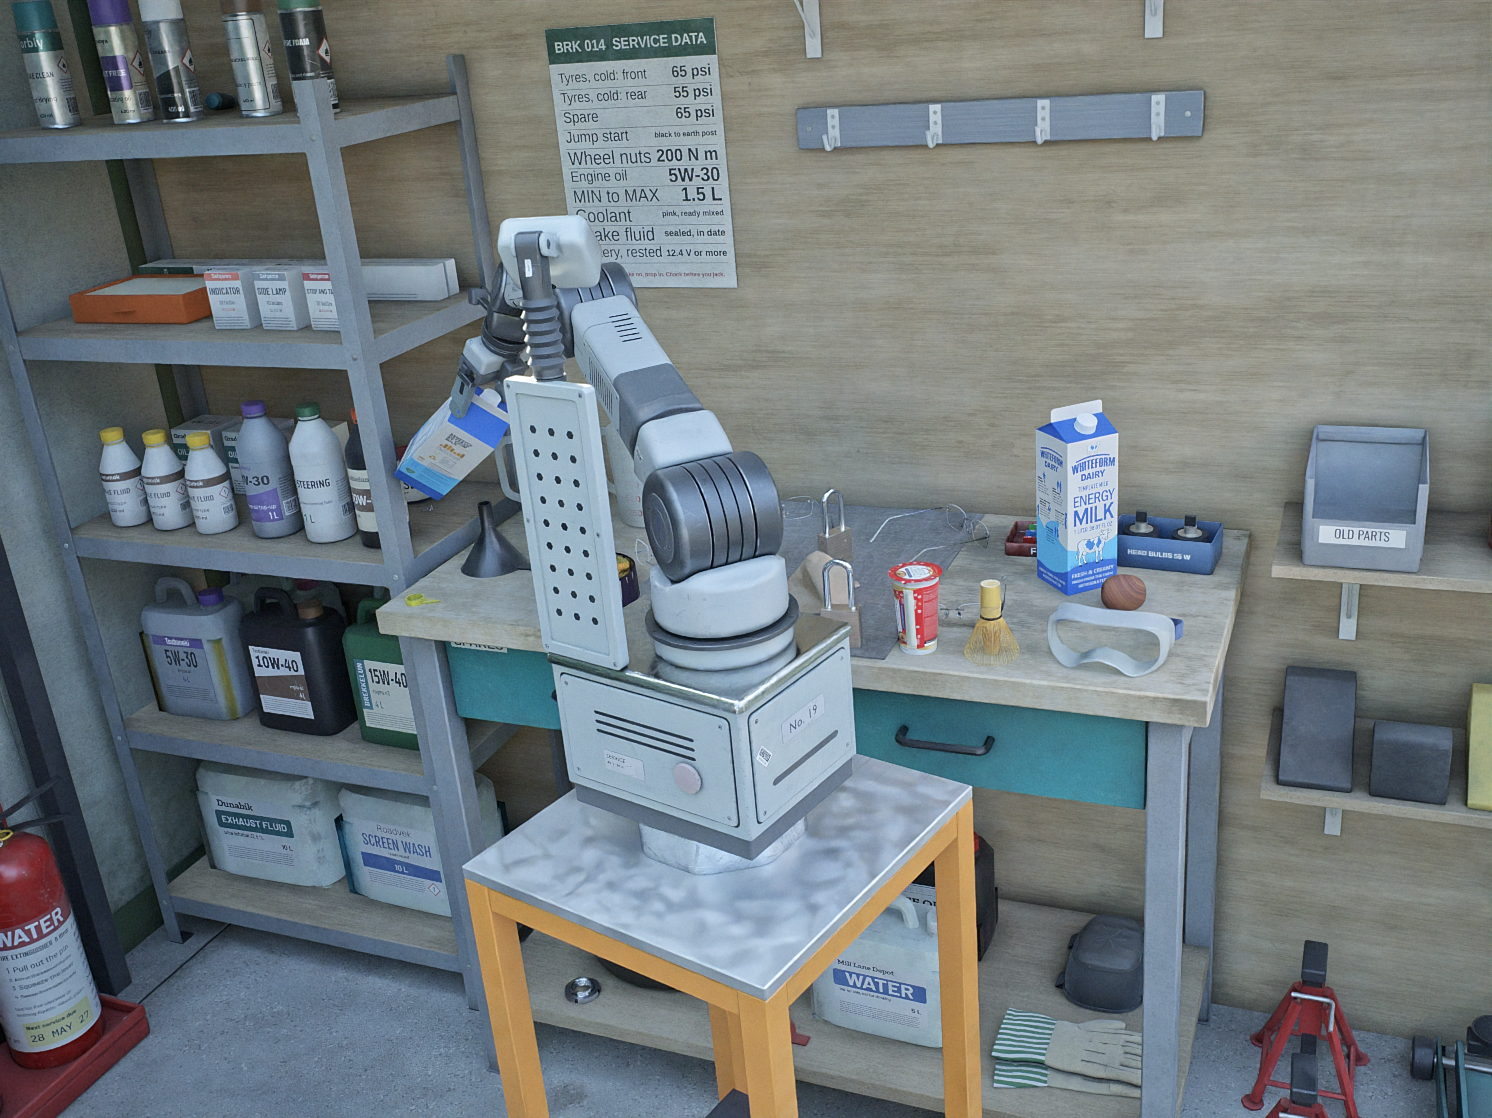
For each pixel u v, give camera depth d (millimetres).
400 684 2604
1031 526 2278
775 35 2243
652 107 2360
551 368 1431
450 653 2286
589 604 1507
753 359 2465
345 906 2883
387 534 2386
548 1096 2520
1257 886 2476
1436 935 2386
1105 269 2186
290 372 2857
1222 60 2019
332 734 2734
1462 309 2022
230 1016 2789
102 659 2774
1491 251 1982
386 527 2382
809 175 2307
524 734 2980
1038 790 1974
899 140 2213
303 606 2682
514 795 3055
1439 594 2179
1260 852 2450
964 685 1897
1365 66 1956
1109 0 2045
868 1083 2266
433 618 2203
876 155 2254
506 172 2510
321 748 2692
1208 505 2262
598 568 1476
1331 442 2140
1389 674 2253
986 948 2524
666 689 1480
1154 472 2275
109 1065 2669
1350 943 2450
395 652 2580
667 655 1515
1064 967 2475
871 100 2225
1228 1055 2476
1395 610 2213
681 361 2518
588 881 1587
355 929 2810
